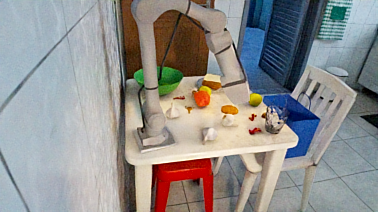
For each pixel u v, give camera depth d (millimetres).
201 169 1121
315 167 1216
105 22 723
